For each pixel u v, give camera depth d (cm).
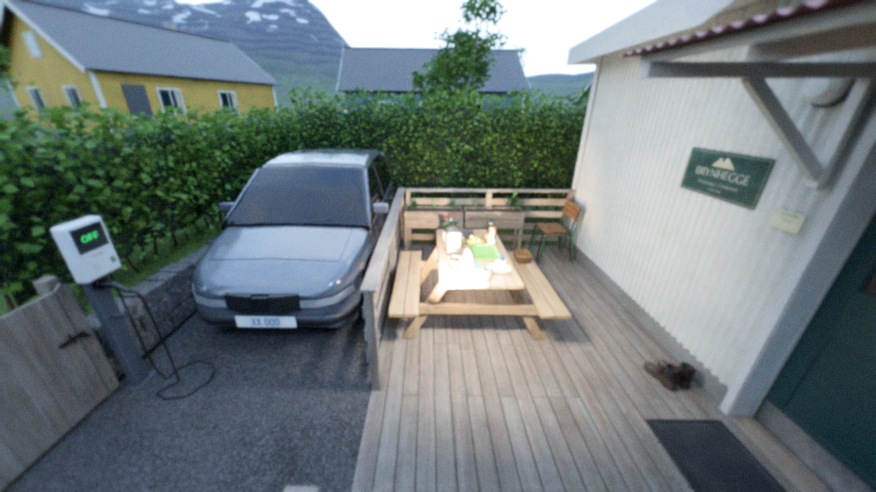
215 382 262.4
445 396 250.0
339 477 195.4
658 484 192.1
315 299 269.6
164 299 311.5
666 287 296.3
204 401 245.4
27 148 223.7
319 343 306.0
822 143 180.1
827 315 191.1
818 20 89.1
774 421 219.6
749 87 161.0
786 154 199.4
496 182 596.1
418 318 302.8
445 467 200.7
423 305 292.3
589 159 440.7
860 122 165.2
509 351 296.3
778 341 207.0
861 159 162.6
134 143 302.3
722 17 242.5
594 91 425.4
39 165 243.0
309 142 578.3
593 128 431.3
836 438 187.0
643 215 329.8
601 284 407.4
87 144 252.8
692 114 269.7
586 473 197.7
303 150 473.5
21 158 212.7
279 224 334.5
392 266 372.2
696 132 266.6
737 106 231.2
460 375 269.7
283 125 599.6
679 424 228.1
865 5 79.5
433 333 321.7
